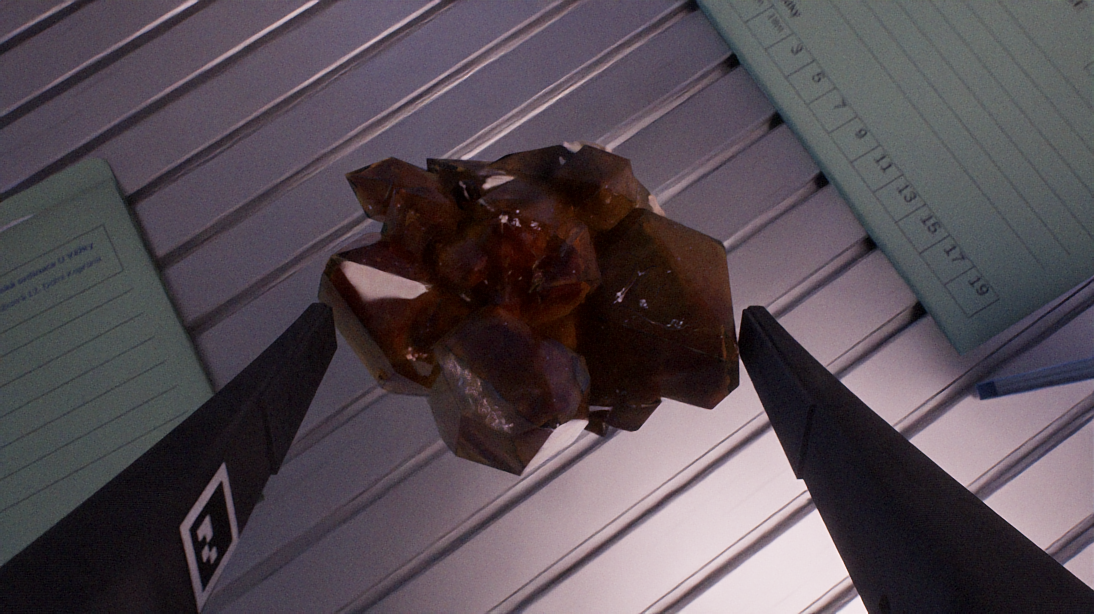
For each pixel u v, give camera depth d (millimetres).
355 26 474
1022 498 398
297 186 452
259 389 124
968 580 82
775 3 458
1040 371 372
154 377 422
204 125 463
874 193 431
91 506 94
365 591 400
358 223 458
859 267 429
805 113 443
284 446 131
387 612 397
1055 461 402
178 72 471
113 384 422
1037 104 437
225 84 468
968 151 433
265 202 463
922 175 431
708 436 411
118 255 439
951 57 445
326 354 157
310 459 416
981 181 429
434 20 473
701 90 457
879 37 450
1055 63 441
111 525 90
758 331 149
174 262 456
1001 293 415
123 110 467
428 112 459
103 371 424
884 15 453
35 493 410
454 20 473
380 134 457
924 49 447
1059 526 395
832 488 114
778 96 446
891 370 415
